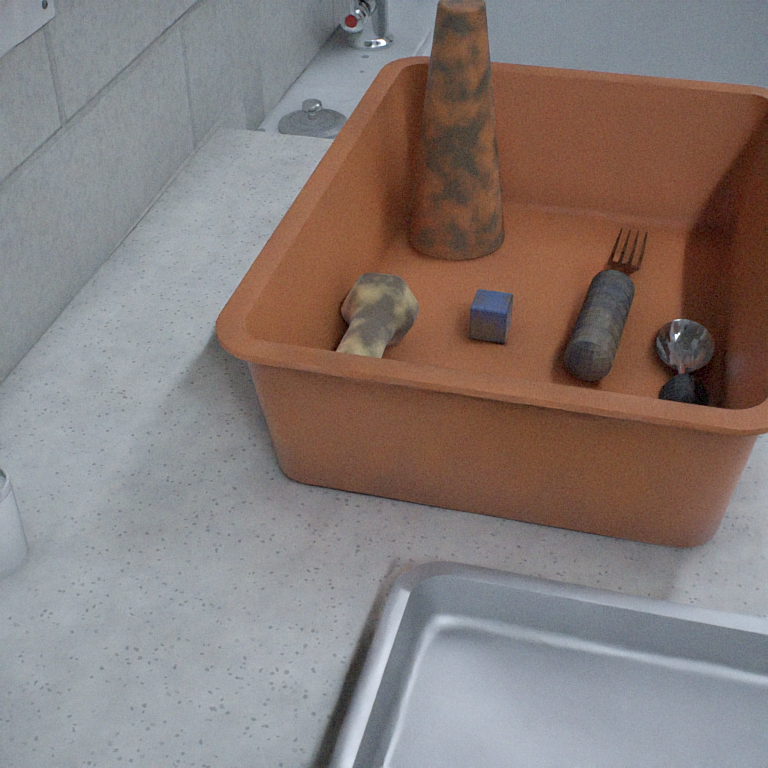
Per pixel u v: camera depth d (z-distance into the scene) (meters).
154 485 0.697
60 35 0.789
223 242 0.914
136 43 0.897
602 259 0.882
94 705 0.574
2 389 0.772
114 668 0.591
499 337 0.795
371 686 0.544
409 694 0.574
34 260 0.799
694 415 0.568
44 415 0.750
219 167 1.012
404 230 0.917
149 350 0.804
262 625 0.612
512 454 0.628
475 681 0.580
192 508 0.681
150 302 0.850
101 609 0.622
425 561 0.646
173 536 0.664
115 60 0.869
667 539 0.643
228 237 0.920
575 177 0.920
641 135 0.890
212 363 0.791
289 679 0.585
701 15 1.486
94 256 0.882
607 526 0.648
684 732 0.555
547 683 0.578
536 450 0.621
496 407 0.607
